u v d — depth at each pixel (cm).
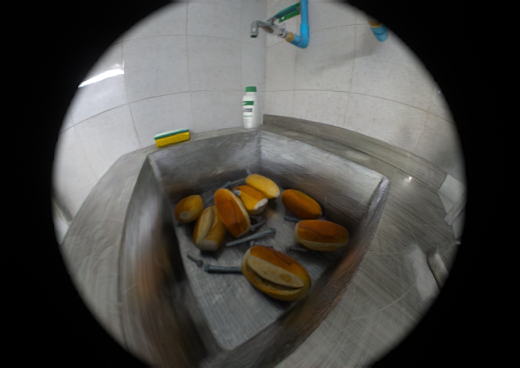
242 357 6.3
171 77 27.9
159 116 32.3
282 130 44.5
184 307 12.1
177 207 27.3
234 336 13.5
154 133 34.0
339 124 31.9
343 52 20.4
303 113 40.3
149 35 15.6
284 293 15.5
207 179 42.0
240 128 47.0
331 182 29.0
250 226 29.0
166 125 35.3
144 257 10.2
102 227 8.2
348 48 18.8
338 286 7.3
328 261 24.2
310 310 7.7
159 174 31.0
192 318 11.9
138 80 22.3
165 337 5.4
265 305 17.9
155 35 16.7
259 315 16.5
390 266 6.2
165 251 17.1
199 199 31.9
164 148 29.3
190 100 35.7
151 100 28.1
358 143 28.6
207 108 40.7
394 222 9.5
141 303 5.9
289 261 18.2
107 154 26.1
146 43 16.8
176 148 31.0
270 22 15.8
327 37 20.5
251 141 45.1
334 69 25.0
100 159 24.9
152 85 25.8
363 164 21.7
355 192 24.5
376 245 7.9
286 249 26.5
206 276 21.7
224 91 40.6
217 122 45.9
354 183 24.1
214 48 29.1
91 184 25.0
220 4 18.4
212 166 40.8
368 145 26.5
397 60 11.9
